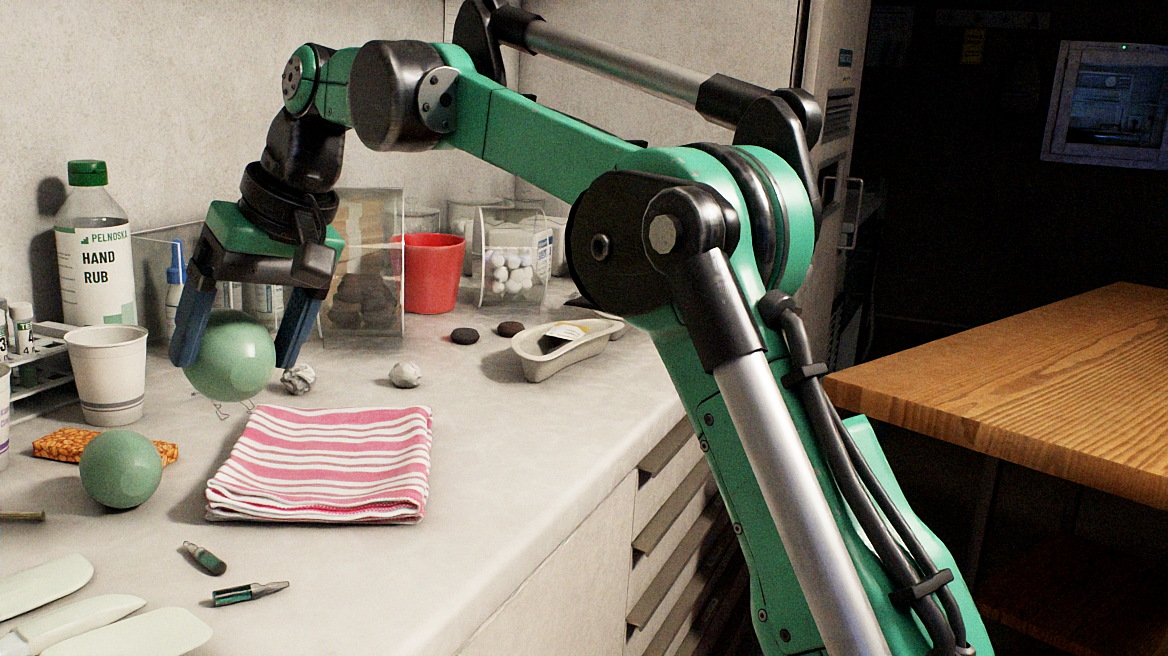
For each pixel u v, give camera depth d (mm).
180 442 891
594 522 982
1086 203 4883
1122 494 976
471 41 493
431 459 878
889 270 5371
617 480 928
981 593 1746
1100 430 1061
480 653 775
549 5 1897
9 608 607
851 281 3261
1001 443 1060
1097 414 1112
